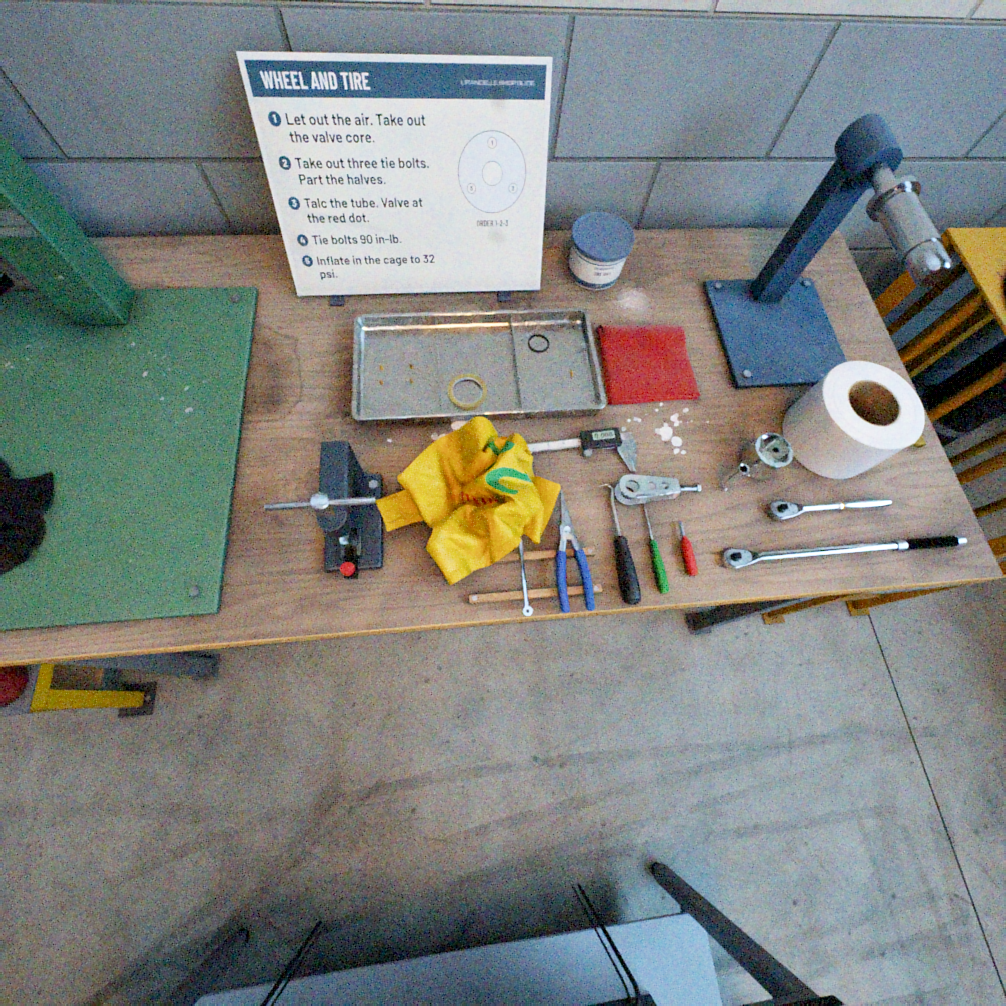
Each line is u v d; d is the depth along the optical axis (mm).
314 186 759
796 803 1421
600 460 783
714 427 819
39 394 754
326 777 1375
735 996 1248
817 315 911
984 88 827
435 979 1048
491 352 845
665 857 1352
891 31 739
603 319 892
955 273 1055
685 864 1348
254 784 1358
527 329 868
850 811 1421
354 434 774
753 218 1022
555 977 1062
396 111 712
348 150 735
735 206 992
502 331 863
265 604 669
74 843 1285
